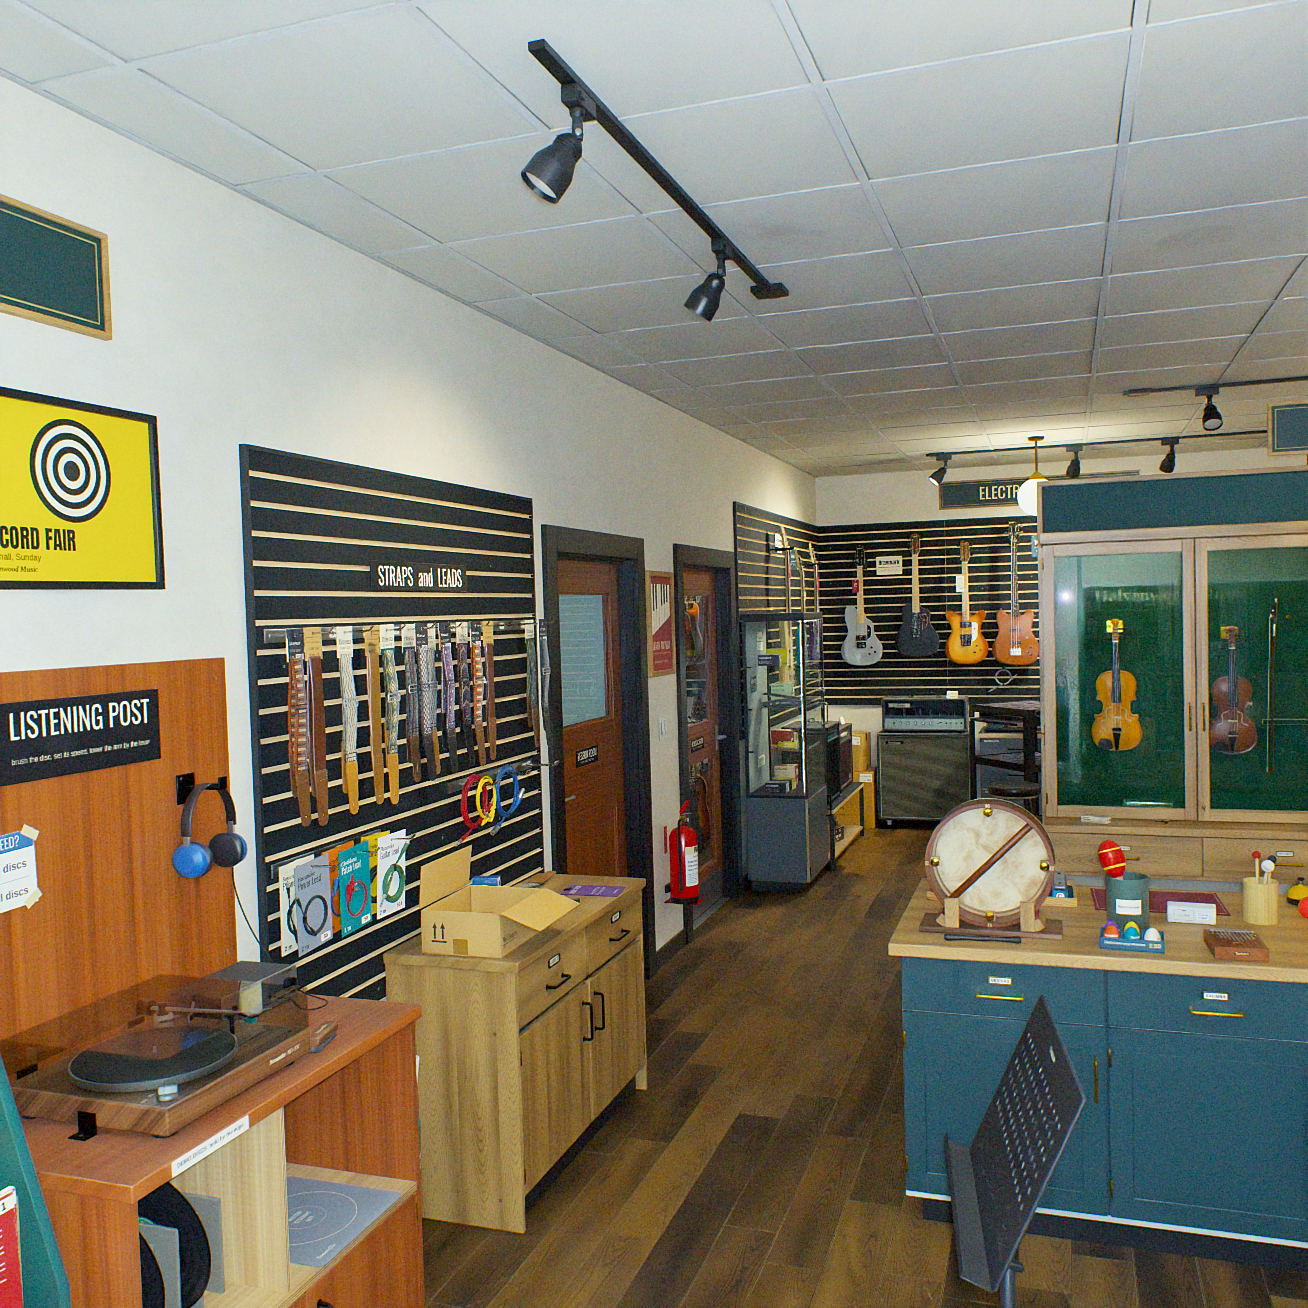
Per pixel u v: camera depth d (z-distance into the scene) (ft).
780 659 25.113
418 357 12.699
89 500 8.340
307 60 7.670
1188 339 16.757
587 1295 10.334
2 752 7.544
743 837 25.136
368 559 11.613
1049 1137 6.004
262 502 10.097
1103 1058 10.625
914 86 8.316
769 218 11.040
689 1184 12.281
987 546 31.555
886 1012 17.297
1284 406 16.908
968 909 11.647
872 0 7.118
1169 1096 10.459
